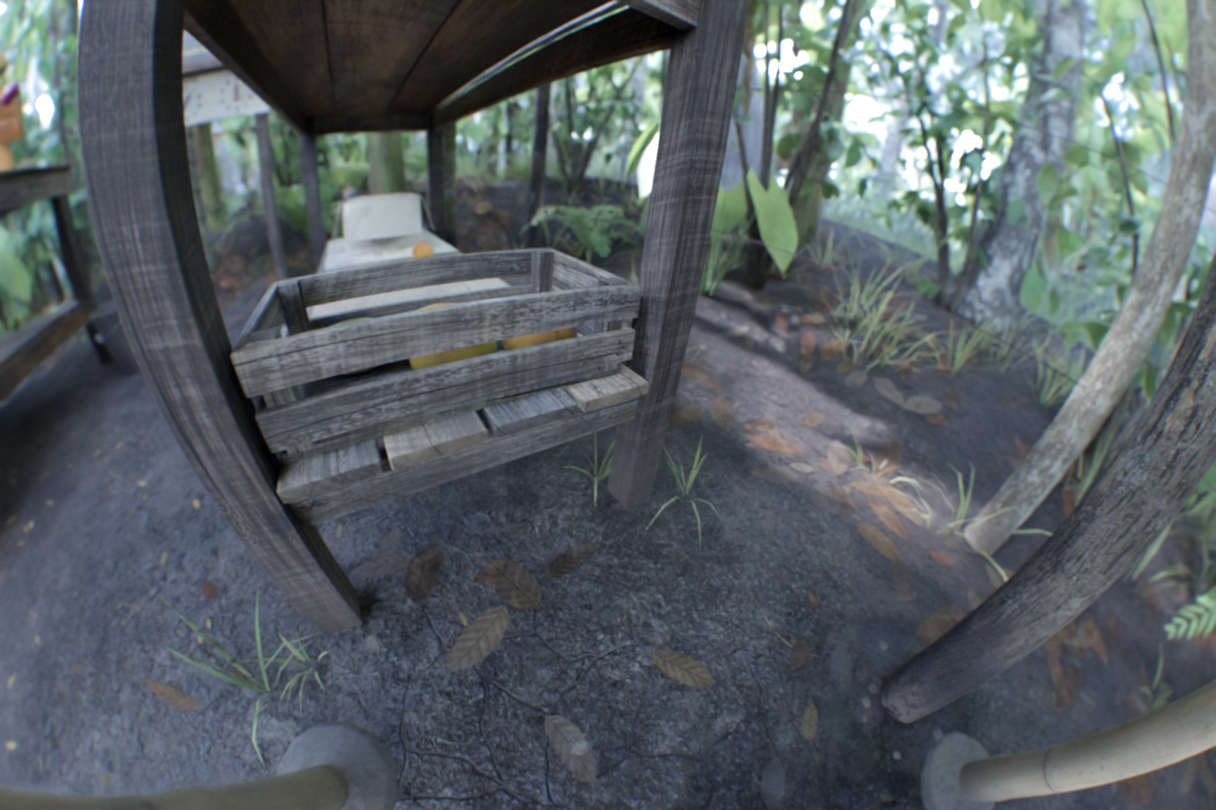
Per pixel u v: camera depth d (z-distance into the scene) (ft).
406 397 1.075
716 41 0.945
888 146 21.359
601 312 1.370
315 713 0.971
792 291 4.733
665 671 1.374
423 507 1.966
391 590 1.514
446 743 1.025
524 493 2.169
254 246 4.744
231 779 0.628
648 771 1.032
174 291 0.510
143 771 0.438
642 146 4.186
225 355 0.723
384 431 1.140
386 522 1.832
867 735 1.079
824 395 3.358
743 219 6.536
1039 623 0.656
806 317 4.252
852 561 1.917
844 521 2.194
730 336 4.250
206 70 2.093
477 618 1.482
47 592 0.653
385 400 1.035
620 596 1.679
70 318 1.809
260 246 4.793
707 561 1.891
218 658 0.979
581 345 1.395
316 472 0.960
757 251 4.829
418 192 6.838
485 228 6.926
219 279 4.214
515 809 0.872
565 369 1.409
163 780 0.467
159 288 0.482
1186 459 0.296
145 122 0.310
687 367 3.813
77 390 2.038
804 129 4.059
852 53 2.365
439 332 1.041
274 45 1.109
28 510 0.869
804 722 1.171
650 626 1.558
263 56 1.159
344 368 0.911
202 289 0.609
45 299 3.737
